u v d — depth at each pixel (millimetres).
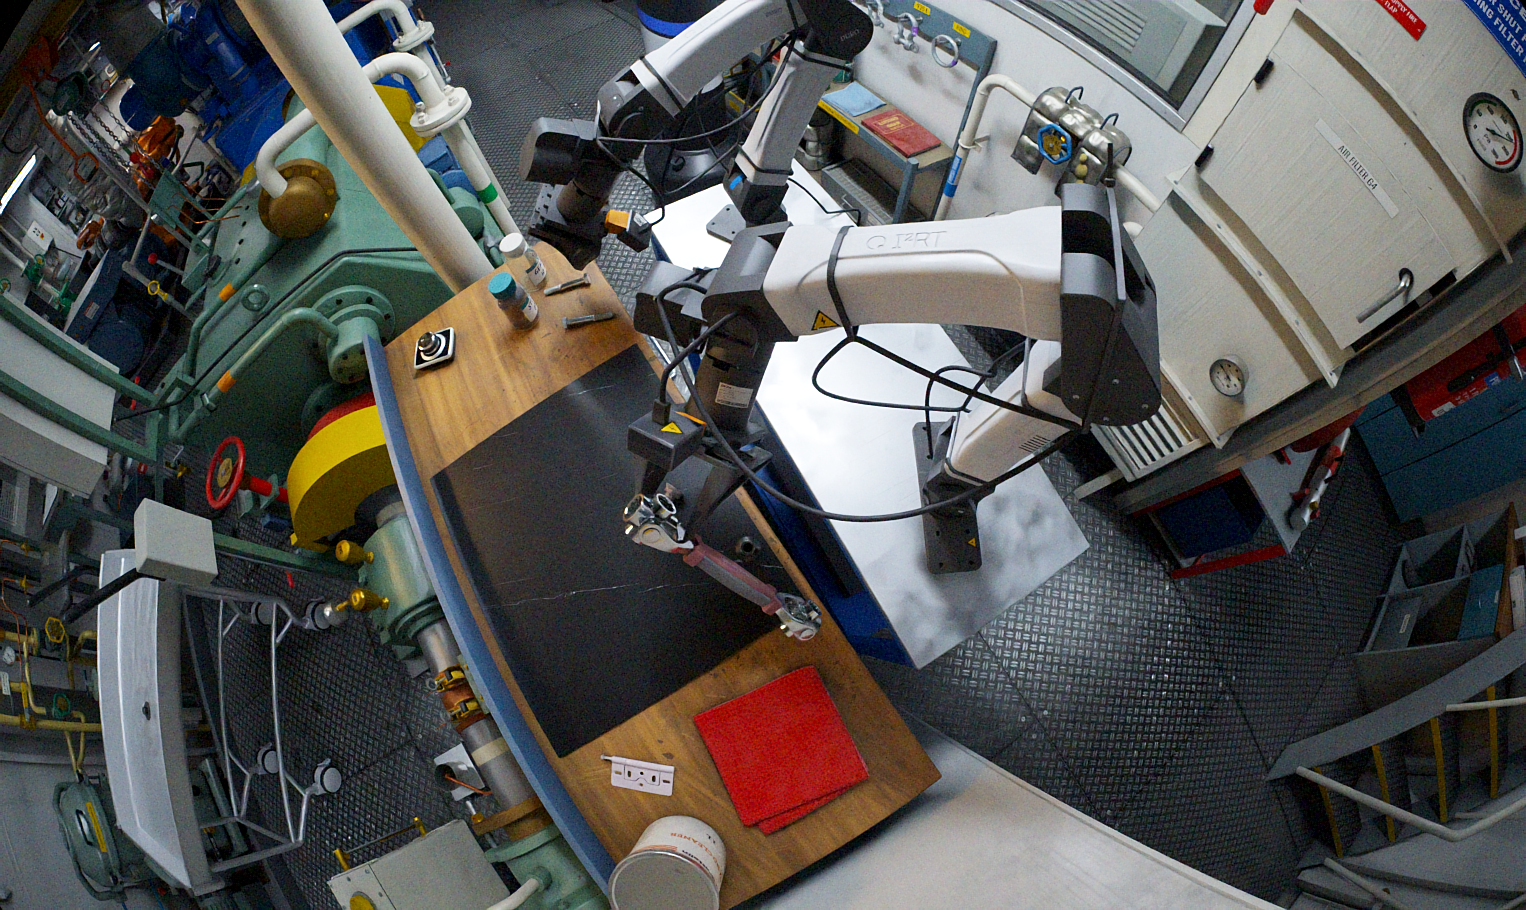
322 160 804
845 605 1206
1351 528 1439
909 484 642
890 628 614
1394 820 658
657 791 528
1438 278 265
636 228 606
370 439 969
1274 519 944
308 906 1016
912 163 1237
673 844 436
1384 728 790
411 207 585
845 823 518
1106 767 1248
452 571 600
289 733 1247
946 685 1347
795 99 500
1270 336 636
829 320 325
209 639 1326
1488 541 767
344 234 886
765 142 551
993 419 393
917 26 1013
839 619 1197
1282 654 1308
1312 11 226
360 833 1159
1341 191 363
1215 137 513
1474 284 242
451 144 905
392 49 2067
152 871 482
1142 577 1422
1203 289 727
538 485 637
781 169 594
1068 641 1372
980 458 446
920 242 264
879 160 1638
